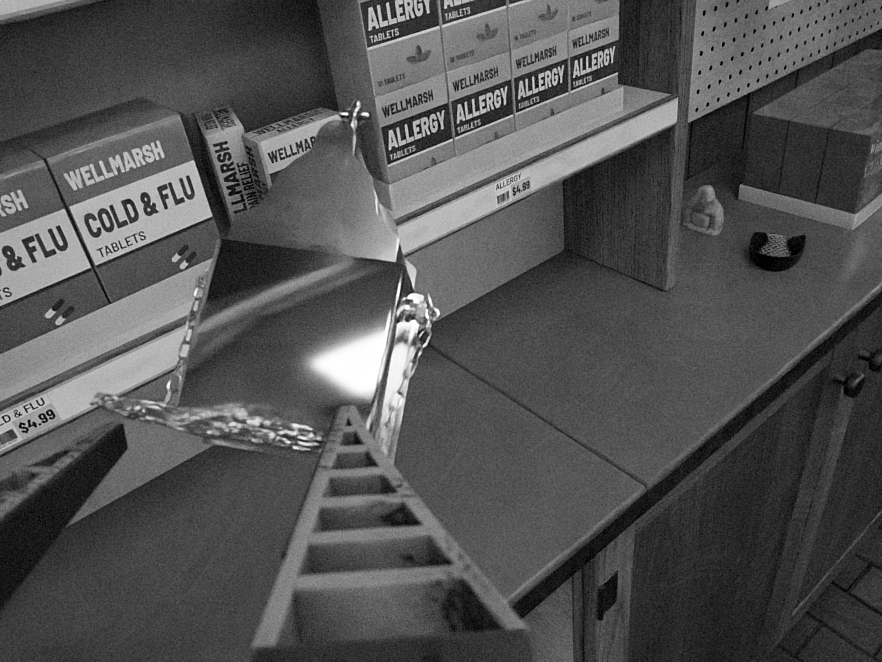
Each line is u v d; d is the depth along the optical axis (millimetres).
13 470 167
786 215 949
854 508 1262
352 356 225
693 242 921
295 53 605
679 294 829
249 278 234
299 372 225
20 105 493
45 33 486
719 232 929
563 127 643
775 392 707
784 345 732
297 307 230
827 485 1058
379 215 246
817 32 1116
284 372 225
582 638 744
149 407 194
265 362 226
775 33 1041
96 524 643
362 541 124
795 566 1131
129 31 519
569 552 562
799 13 1061
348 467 167
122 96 533
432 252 795
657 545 735
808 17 1082
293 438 173
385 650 93
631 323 794
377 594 110
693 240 925
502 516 597
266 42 586
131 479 667
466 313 849
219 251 237
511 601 534
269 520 623
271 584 568
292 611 107
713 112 1054
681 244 920
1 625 565
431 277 809
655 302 822
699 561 839
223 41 564
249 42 577
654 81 717
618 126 661
